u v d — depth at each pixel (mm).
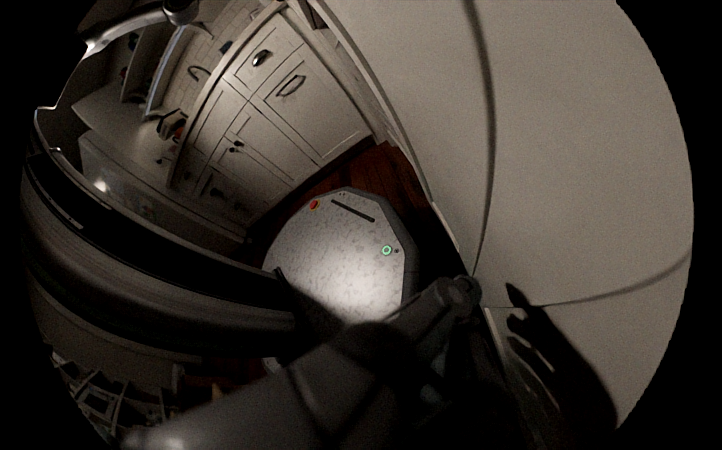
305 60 548
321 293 331
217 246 1257
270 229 1288
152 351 658
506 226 62
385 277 271
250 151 840
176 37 382
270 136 807
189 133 648
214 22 499
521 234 50
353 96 728
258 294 302
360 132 871
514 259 63
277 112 716
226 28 568
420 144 196
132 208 707
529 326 71
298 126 797
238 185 1003
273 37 445
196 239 1135
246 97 613
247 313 233
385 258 290
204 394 437
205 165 826
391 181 745
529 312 70
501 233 70
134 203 685
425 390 70
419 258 266
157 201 746
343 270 330
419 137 179
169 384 603
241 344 204
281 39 460
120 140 490
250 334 215
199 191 960
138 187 620
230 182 970
